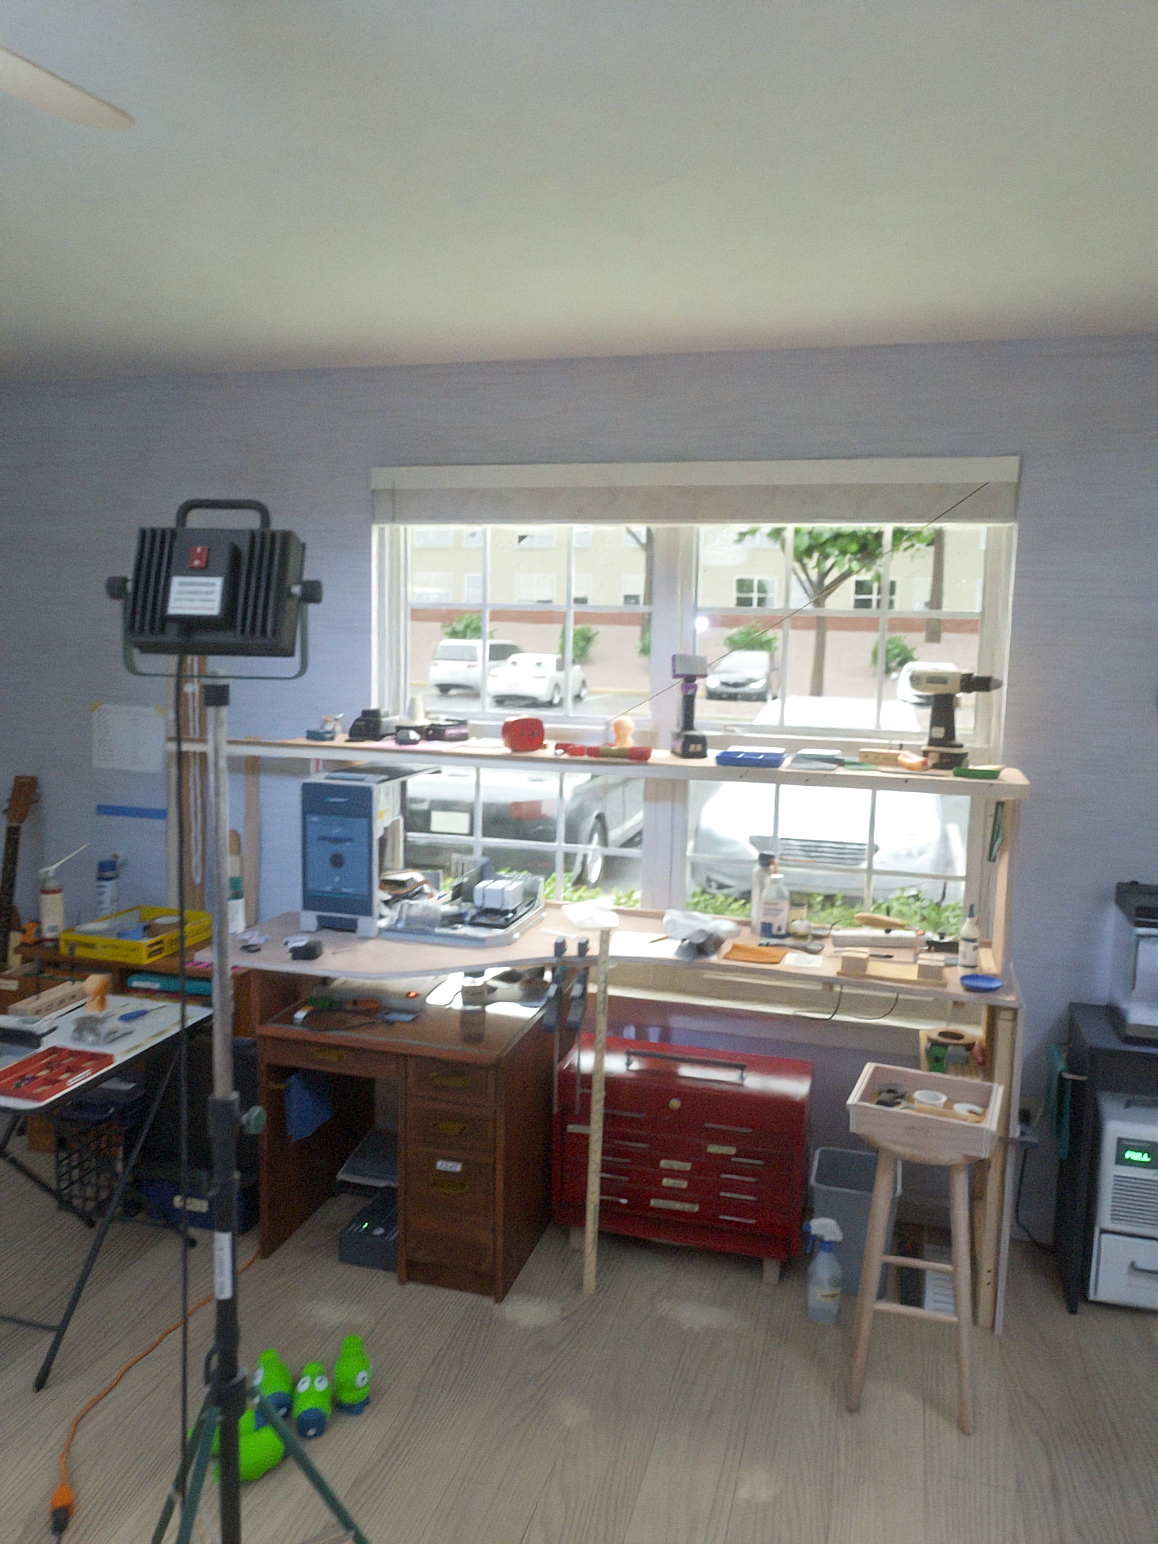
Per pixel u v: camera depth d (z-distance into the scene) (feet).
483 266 8.015
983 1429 7.913
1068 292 8.308
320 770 10.391
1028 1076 10.275
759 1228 9.660
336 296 8.839
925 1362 8.626
